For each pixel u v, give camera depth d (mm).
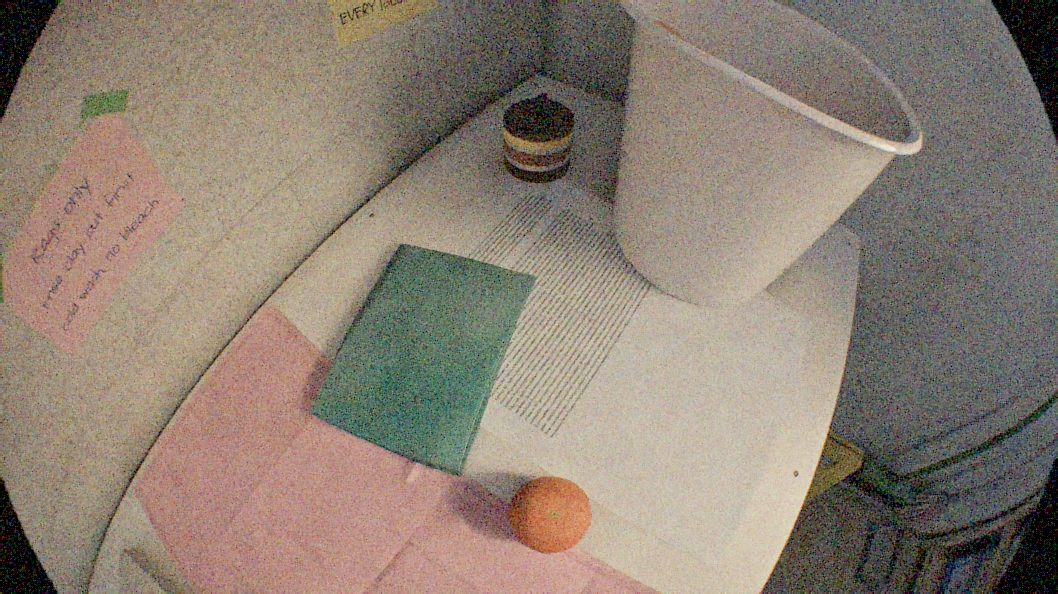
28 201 107
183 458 308
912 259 453
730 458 327
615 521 304
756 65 356
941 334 475
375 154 459
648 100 270
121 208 207
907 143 167
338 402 334
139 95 176
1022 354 301
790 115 185
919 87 281
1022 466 276
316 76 323
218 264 335
